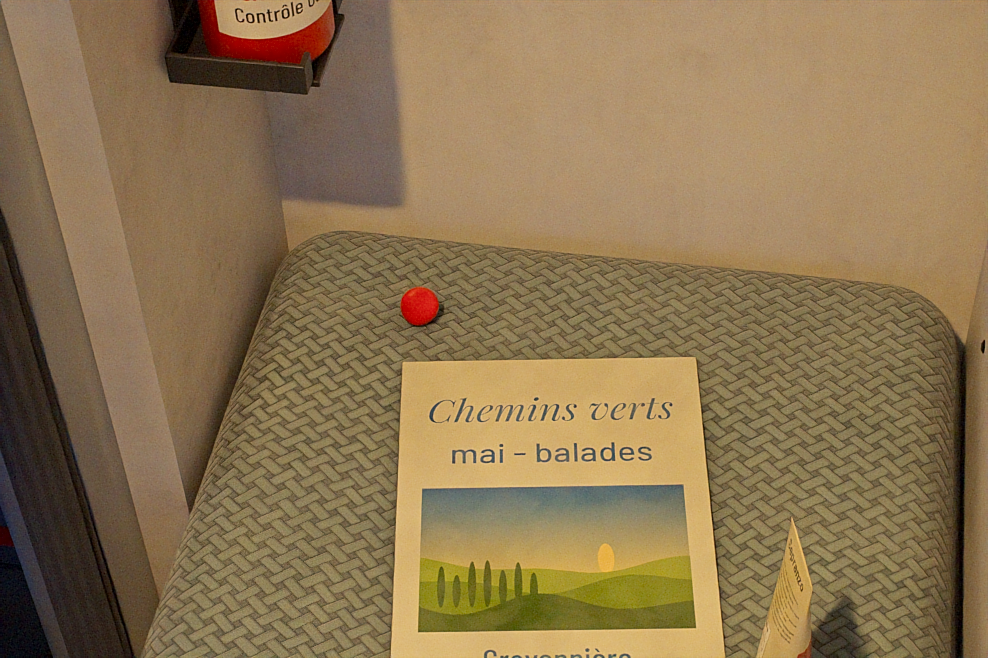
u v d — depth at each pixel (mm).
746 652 1215
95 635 1477
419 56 1390
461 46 1377
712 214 1453
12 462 1331
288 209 1527
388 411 1359
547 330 1409
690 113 1385
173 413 1299
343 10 1372
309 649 1224
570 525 1280
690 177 1430
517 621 1229
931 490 1306
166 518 1369
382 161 1472
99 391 1283
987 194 1392
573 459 1317
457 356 1393
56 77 1079
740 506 1297
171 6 1197
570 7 1335
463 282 1446
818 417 1343
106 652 1492
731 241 1469
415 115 1432
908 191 1403
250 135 1413
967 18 1285
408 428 1339
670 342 1397
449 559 1263
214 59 1184
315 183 1501
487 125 1427
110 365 1256
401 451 1326
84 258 1184
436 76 1401
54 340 1247
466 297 1435
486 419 1343
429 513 1289
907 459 1318
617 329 1408
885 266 1460
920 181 1394
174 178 1248
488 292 1438
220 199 1355
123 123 1141
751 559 1266
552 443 1327
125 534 1393
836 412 1346
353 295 1440
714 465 1321
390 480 1318
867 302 1422
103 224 1159
